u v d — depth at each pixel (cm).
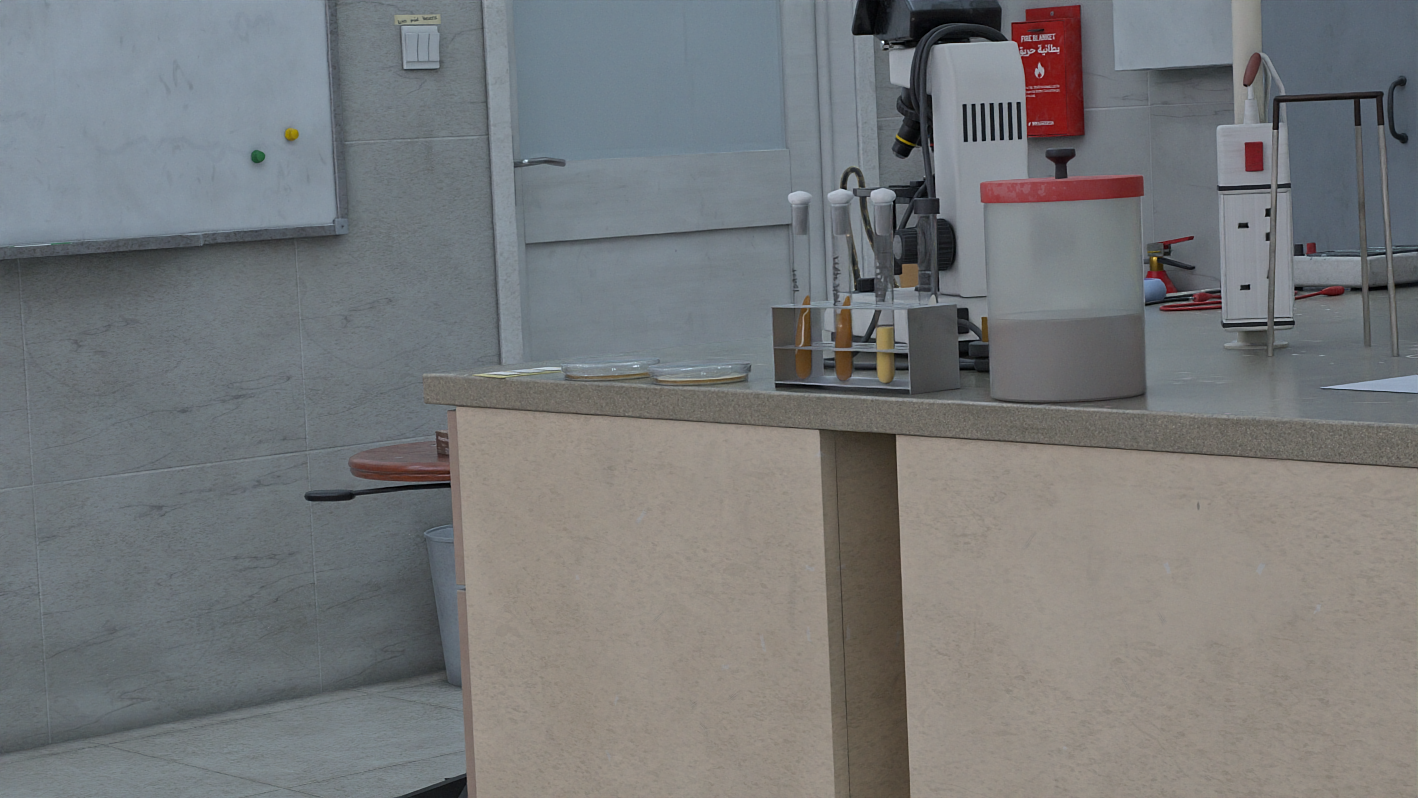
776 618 257.8
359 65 597.3
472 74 615.7
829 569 253.0
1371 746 212.0
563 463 277.9
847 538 254.2
